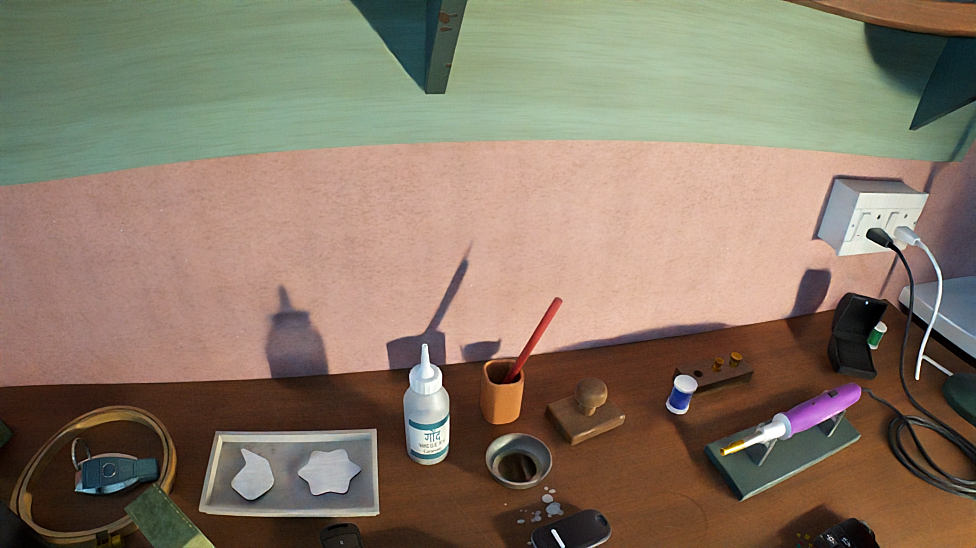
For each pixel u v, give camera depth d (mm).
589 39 394
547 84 409
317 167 425
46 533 324
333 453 446
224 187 415
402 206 461
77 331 450
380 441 471
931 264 700
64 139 338
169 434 447
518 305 546
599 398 470
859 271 653
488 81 399
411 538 386
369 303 507
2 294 408
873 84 465
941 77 462
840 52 437
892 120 497
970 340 594
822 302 666
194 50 334
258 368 522
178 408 477
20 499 345
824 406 436
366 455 453
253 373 524
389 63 376
